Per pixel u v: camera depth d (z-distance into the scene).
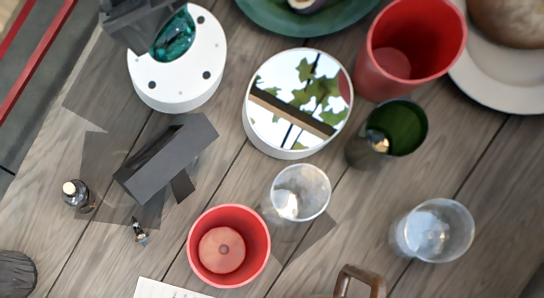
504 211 0.605
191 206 0.666
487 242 0.609
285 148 0.603
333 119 0.593
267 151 0.632
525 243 0.602
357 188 0.631
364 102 0.626
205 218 0.584
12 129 1.478
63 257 0.698
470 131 0.607
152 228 0.676
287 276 0.650
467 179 0.611
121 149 0.679
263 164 0.649
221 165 0.657
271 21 0.620
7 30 0.683
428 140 0.616
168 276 0.675
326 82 0.592
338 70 0.590
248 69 0.647
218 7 0.650
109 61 0.676
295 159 0.642
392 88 0.554
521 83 0.588
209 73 0.614
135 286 0.683
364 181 0.630
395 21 0.564
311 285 0.645
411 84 0.531
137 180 0.549
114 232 0.684
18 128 1.475
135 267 0.682
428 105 0.614
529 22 0.541
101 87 0.680
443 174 0.614
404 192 0.622
